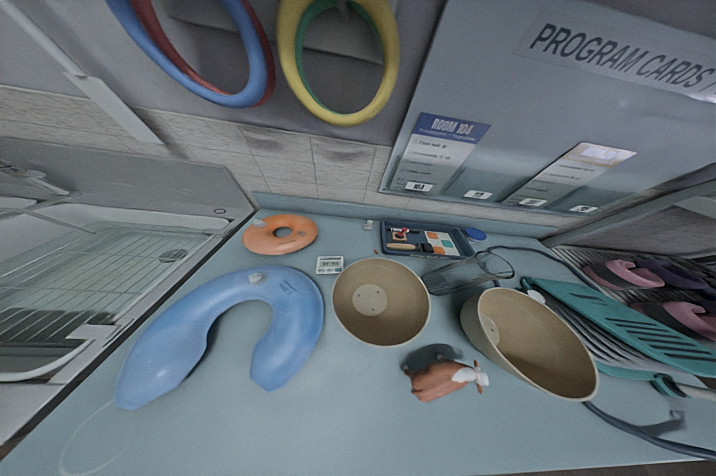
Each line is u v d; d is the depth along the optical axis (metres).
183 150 0.370
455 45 0.208
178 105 0.292
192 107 0.294
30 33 0.196
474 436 0.223
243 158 0.383
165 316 0.247
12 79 0.267
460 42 0.205
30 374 0.219
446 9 0.184
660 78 0.227
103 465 0.170
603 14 0.183
